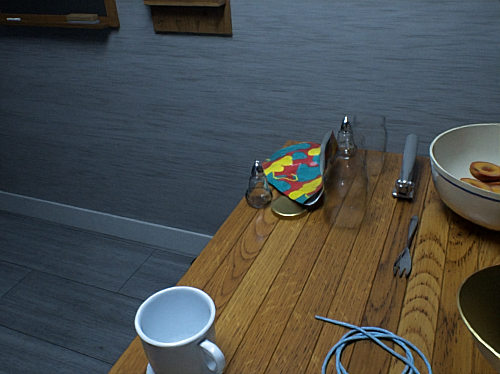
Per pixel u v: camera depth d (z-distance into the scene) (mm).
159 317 575
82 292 2050
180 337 599
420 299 654
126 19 1758
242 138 1815
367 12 1422
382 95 1526
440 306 641
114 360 1736
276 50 1591
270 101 1692
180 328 596
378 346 592
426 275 692
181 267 2147
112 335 1836
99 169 2206
